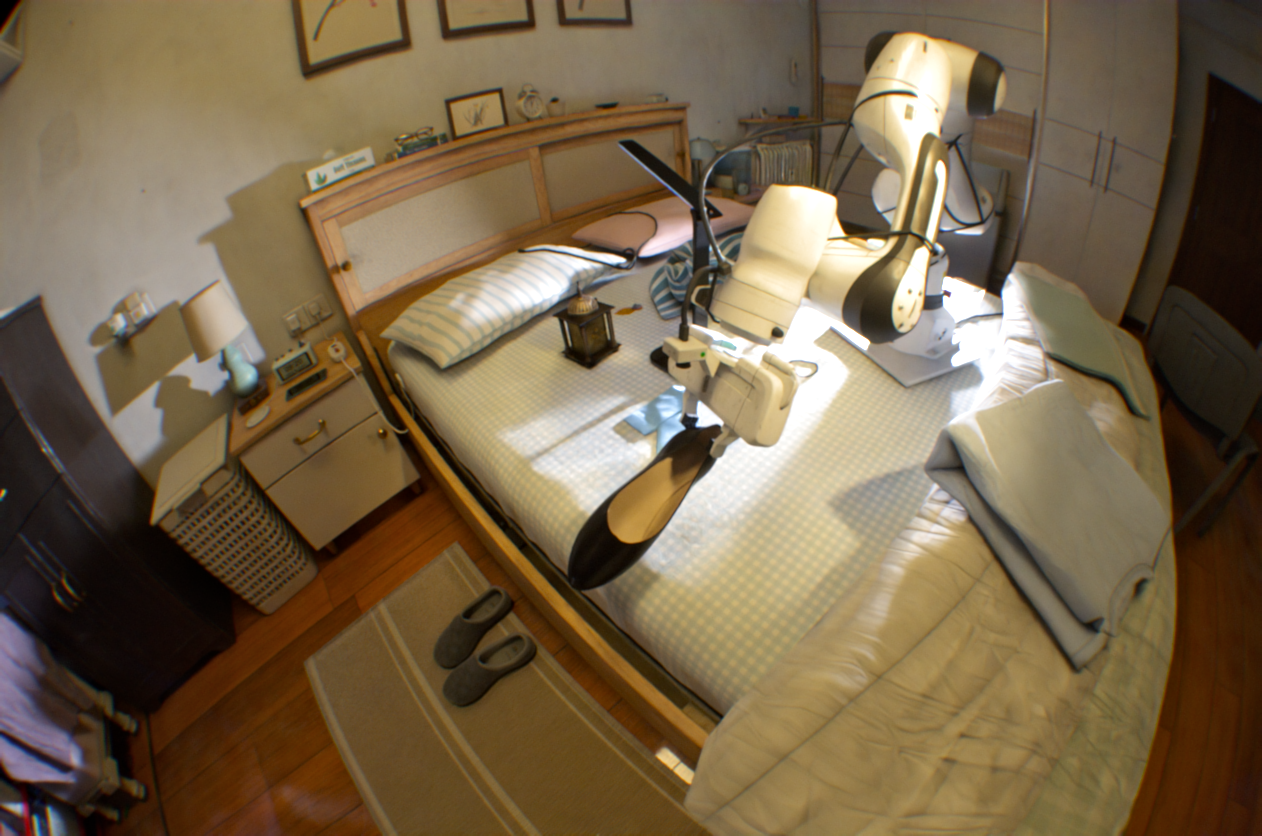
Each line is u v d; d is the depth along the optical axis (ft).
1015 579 1.225
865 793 0.890
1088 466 1.431
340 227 3.253
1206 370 2.155
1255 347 4.000
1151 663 0.971
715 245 1.516
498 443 2.637
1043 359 2.182
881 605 1.272
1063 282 3.198
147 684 2.072
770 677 1.260
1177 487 3.597
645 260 4.734
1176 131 3.591
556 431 2.680
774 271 1.414
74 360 1.579
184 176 2.014
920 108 1.208
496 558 3.815
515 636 3.292
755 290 1.439
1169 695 1.949
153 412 2.619
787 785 0.944
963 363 2.847
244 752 2.259
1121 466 1.334
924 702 1.033
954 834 0.736
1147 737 0.806
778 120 7.118
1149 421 2.007
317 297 3.809
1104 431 1.667
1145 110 3.302
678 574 1.908
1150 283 5.992
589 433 2.639
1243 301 3.960
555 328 3.681
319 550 4.154
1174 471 3.798
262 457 3.015
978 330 3.278
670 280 3.555
